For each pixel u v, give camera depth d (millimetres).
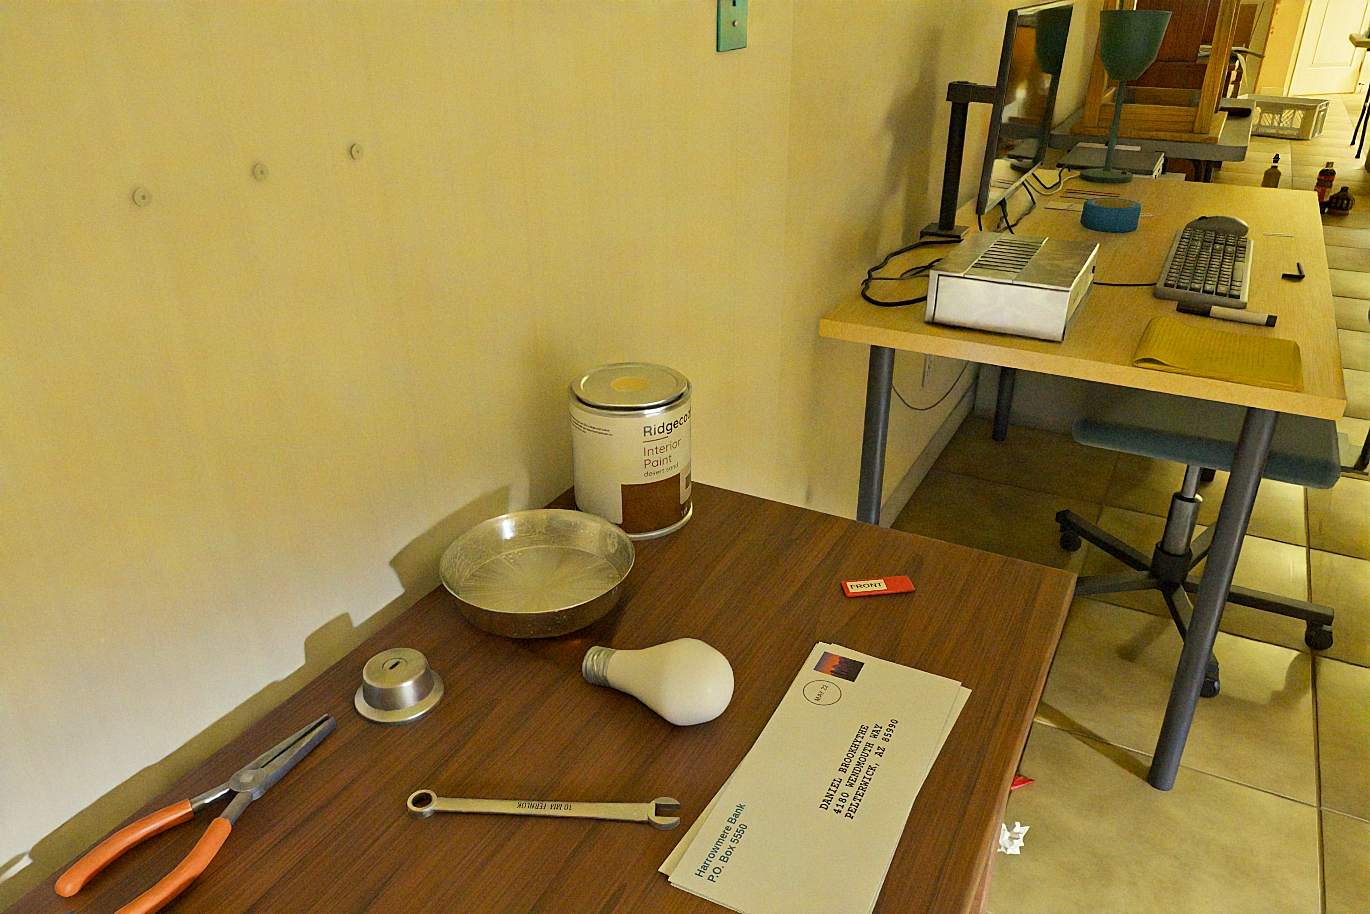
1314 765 1717
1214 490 2598
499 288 842
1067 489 2605
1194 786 1672
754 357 1369
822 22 1438
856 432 2035
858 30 1572
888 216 1920
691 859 565
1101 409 1856
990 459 2763
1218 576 1475
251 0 582
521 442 918
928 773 627
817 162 1534
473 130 773
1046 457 2772
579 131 897
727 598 799
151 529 596
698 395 1235
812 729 659
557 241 902
